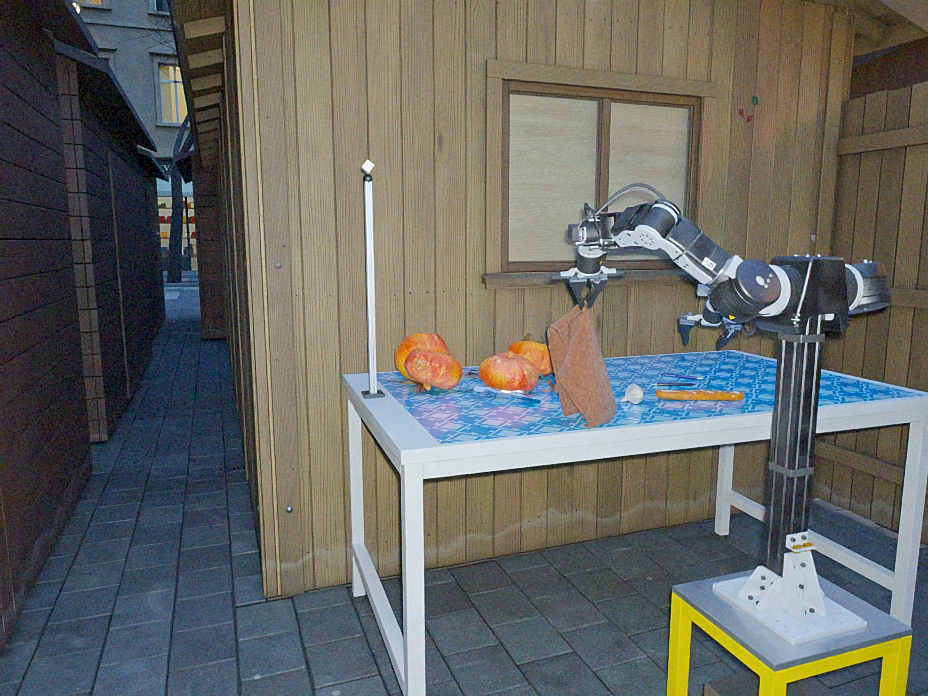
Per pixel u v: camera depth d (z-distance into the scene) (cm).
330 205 228.4
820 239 305.9
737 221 289.6
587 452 162.9
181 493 341.8
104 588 248.2
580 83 252.7
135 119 534.7
